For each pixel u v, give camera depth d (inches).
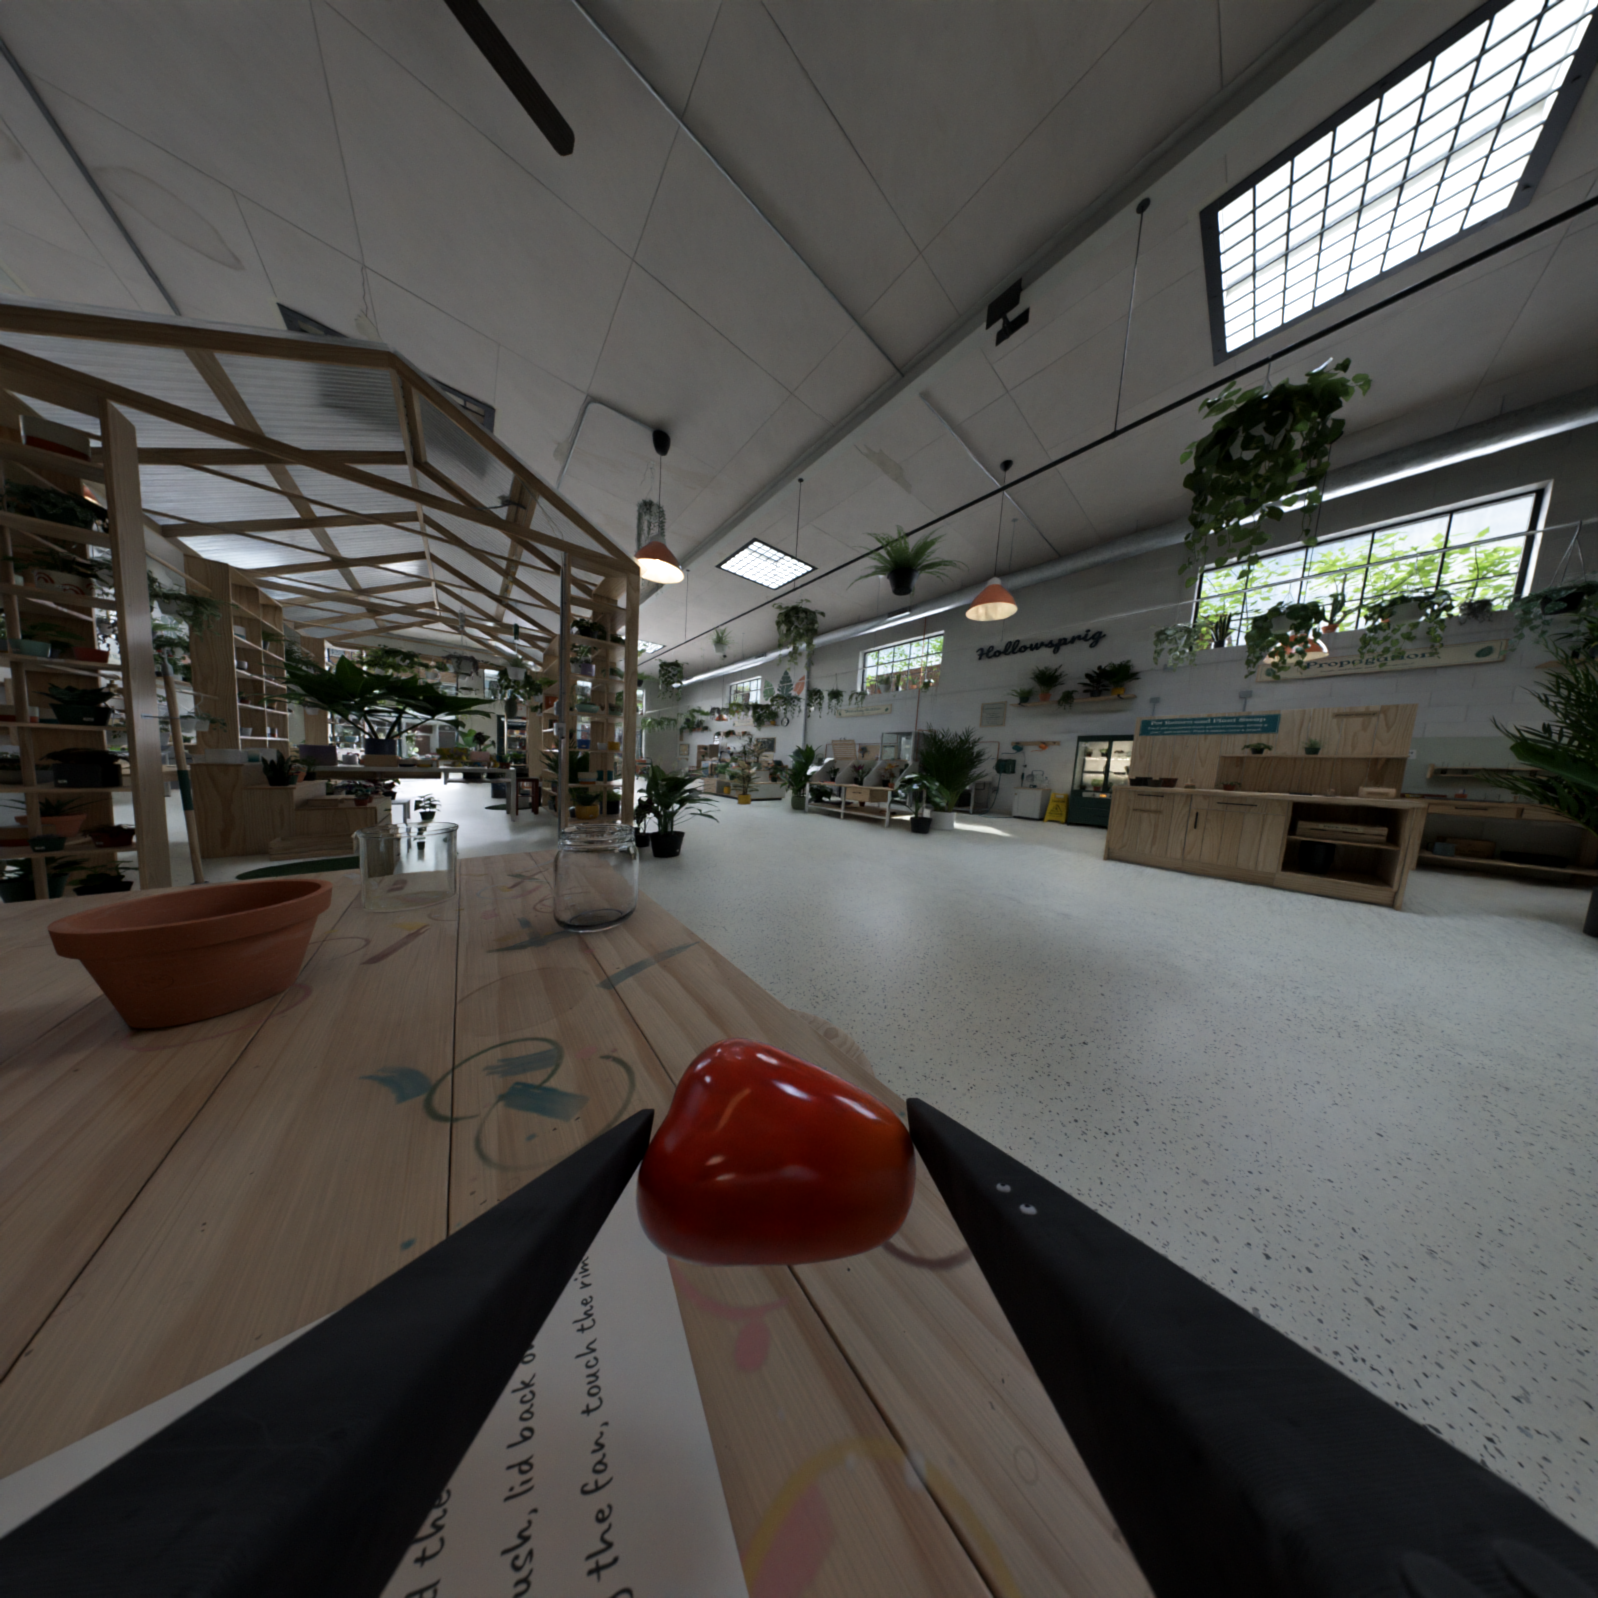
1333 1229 26.10
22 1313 4.77
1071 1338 2.06
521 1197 2.98
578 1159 3.54
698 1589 3.32
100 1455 3.83
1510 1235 26.16
